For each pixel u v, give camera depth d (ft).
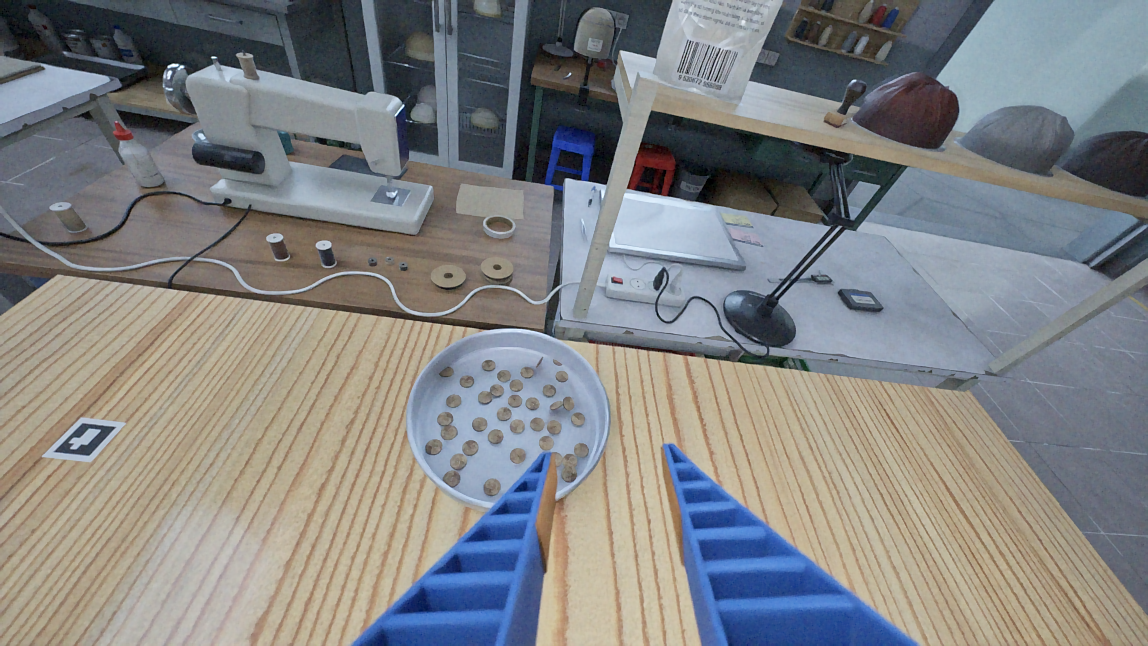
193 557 1.595
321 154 4.108
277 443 1.945
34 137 7.086
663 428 2.439
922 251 11.210
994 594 2.146
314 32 8.368
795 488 2.341
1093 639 2.088
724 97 2.267
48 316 2.148
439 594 0.342
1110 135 2.658
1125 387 8.599
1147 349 9.946
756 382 2.854
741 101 2.323
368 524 1.791
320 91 2.957
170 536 1.626
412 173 4.206
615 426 2.382
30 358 1.984
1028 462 6.539
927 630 1.956
